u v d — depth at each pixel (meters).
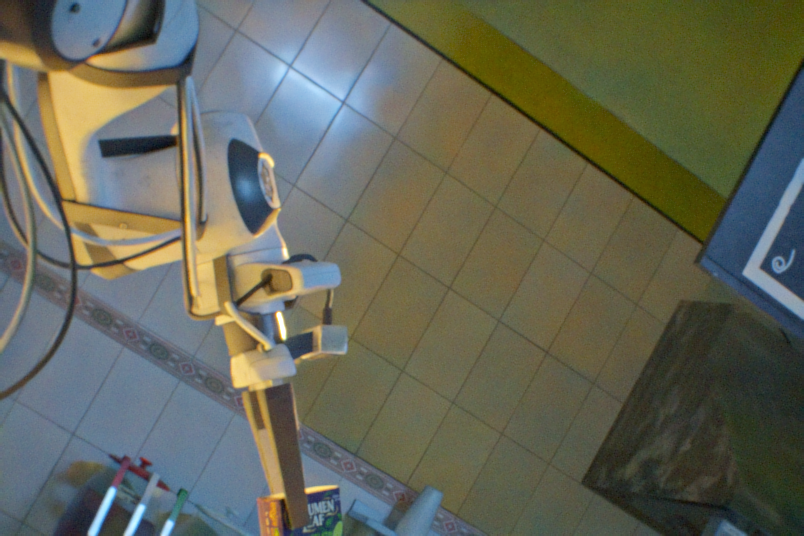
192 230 1.350
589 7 5.551
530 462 5.605
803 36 5.867
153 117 5.044
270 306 1.555
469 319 5.481
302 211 5.243
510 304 5.529
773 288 3.966
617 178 5.642
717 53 5.744
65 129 1.332
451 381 5.477
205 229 1.451
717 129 5.768
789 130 3.947
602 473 5.586
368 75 5.282
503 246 5.503
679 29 5.682
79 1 1.068
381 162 5.326
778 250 3.963
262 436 1.606
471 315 5.482
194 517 5.201
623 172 5.649
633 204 5.664
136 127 5.028
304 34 5.194
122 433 5.095
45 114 1.321
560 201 5.564
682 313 5.695
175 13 1.243
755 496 4.914
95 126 1.327
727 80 5.767
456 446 5.503
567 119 5.556
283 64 5.178
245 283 1.530
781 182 3.950
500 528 5.586
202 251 1.479
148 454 5.130
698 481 5.077
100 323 5.041
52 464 5.024
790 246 3.974
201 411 5.181
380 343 5.376
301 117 5.215
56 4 1.061
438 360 5.454
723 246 3.906
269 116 5.177
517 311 5.541
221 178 1.439
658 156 5.692
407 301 5.397
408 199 5.368
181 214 1.320
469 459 5.524
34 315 4.965
